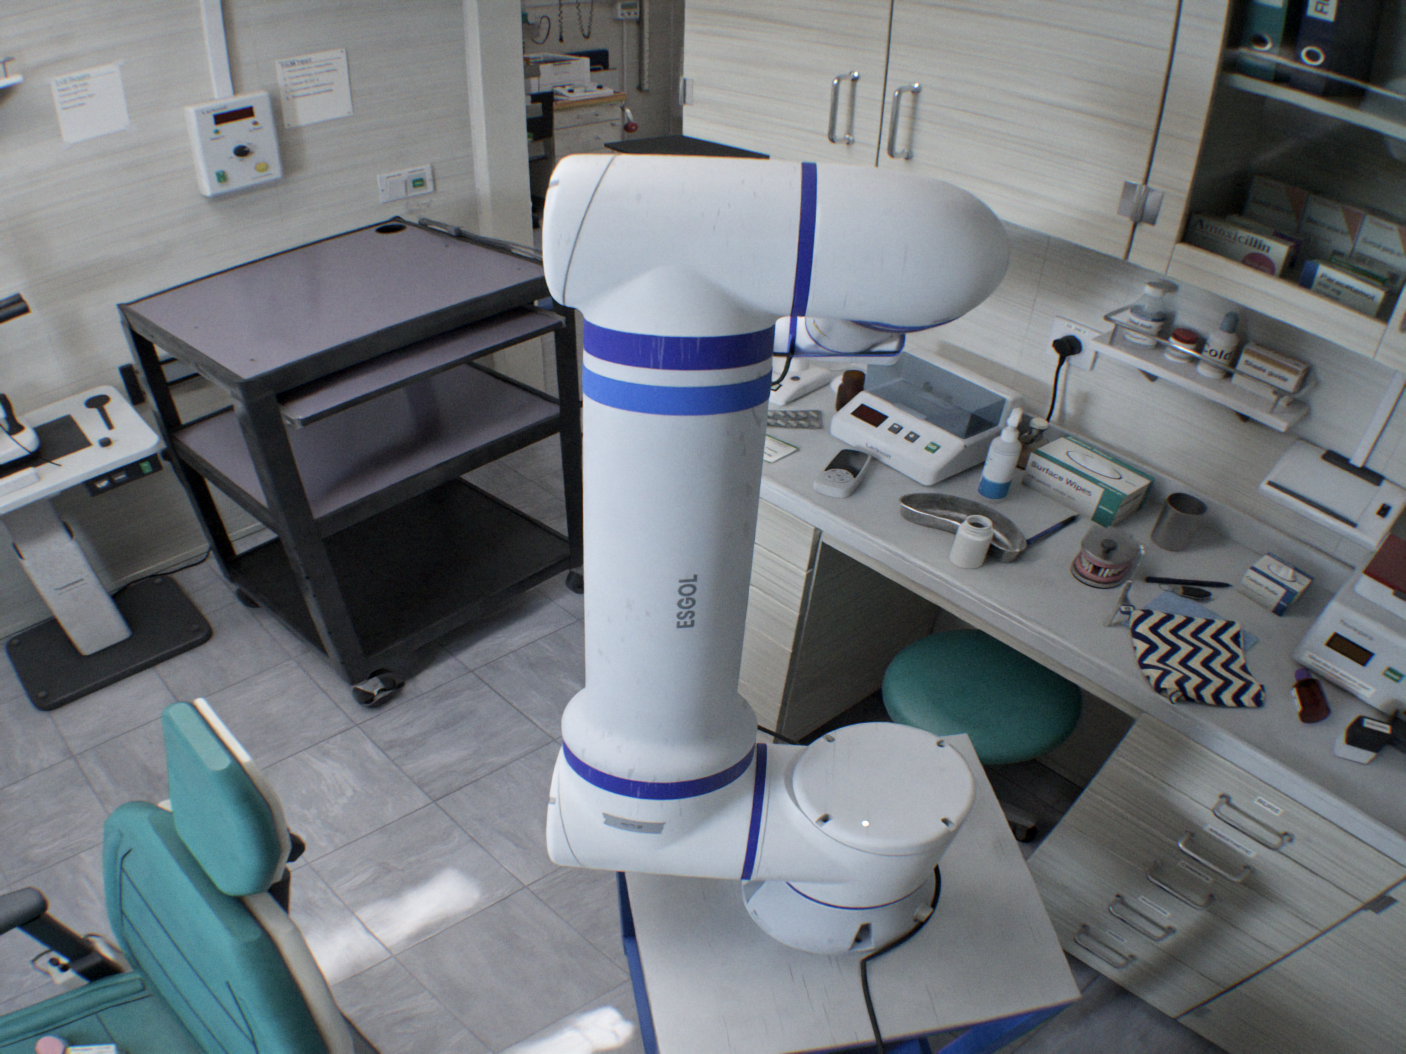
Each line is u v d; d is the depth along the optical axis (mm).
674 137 3519
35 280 1886
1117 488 1417
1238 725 1114
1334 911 1050
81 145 1752
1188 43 801
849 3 1068
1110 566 1302
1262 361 1203
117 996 1176
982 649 1717
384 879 1835
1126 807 1287
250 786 716
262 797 724
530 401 2121
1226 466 1389
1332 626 1113
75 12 1524
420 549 2406
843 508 1486
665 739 778
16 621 2373
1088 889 1442
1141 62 856
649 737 778
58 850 1825
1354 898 1017
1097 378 1491
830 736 882
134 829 879
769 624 1734
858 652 1930
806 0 1110
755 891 1013
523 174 2468
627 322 589
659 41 5282
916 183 543
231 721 2168
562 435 2100
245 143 1952
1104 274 1373
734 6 1197
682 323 580
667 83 5545
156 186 1937
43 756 2041
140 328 1731
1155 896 1324
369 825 1946
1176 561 1383
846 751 865
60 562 2076
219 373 1528
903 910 932
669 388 605
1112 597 1319
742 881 1027
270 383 1522
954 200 540
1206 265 953
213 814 767
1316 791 1007
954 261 543
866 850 793
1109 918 1436
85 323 2038
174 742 779
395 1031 1548
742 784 834
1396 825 957
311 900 1782
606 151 4845
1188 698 1147
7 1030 1077
